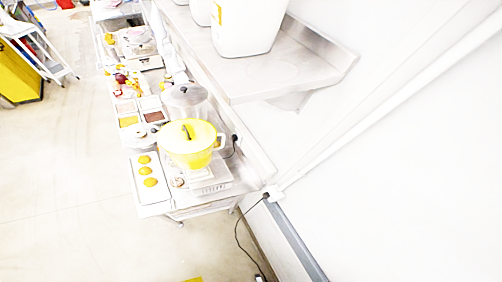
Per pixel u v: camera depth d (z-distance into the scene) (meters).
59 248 1.763
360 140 0.372
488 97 0.210
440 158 0.269
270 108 0.625
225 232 1.749
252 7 0.303
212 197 0.990
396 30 0.259
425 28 0.233
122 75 1.501
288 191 0.734
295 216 0.761
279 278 1.393
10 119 2.742
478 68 0.209
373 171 0.372
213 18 0.357
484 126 0.221
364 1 0.280
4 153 2.411
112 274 1.625
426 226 0.321
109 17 2.222
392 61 0.275
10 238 1.839
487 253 0.262
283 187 0.717
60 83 2.979
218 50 0.394
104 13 2.299
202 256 1.656
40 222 1.906
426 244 0.332
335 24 0.331
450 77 0.230
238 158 1.106
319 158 0.470
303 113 0.490
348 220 0.489
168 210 0.968
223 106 0.949
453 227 0.286
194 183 0.857
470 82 0.218
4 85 2.571
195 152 0.549
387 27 0.267
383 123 0.321
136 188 1.030
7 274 1.674
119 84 1.500
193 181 0.839
